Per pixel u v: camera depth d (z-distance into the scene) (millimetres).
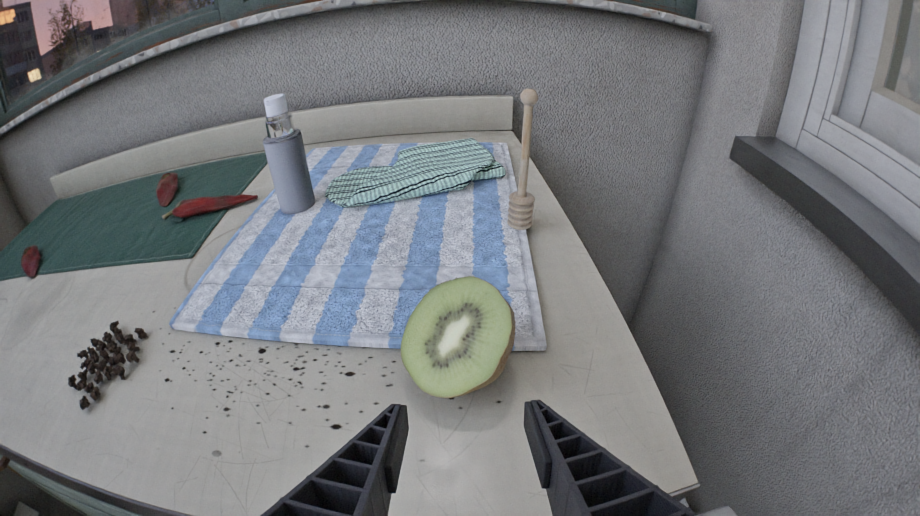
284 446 157
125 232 321
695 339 589
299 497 65
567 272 262
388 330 214
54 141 403
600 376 191
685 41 452
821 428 291
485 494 143
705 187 538
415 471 152
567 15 432
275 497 136
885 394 206
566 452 88
